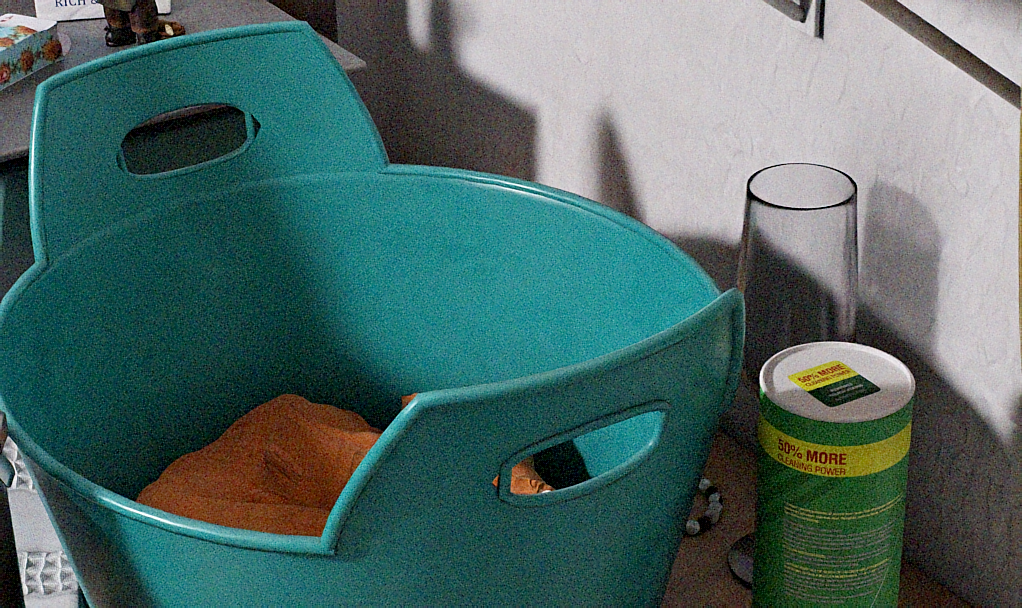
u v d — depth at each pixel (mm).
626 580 913
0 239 1191
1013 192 979
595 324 1101
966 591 1089
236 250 1135
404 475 807
